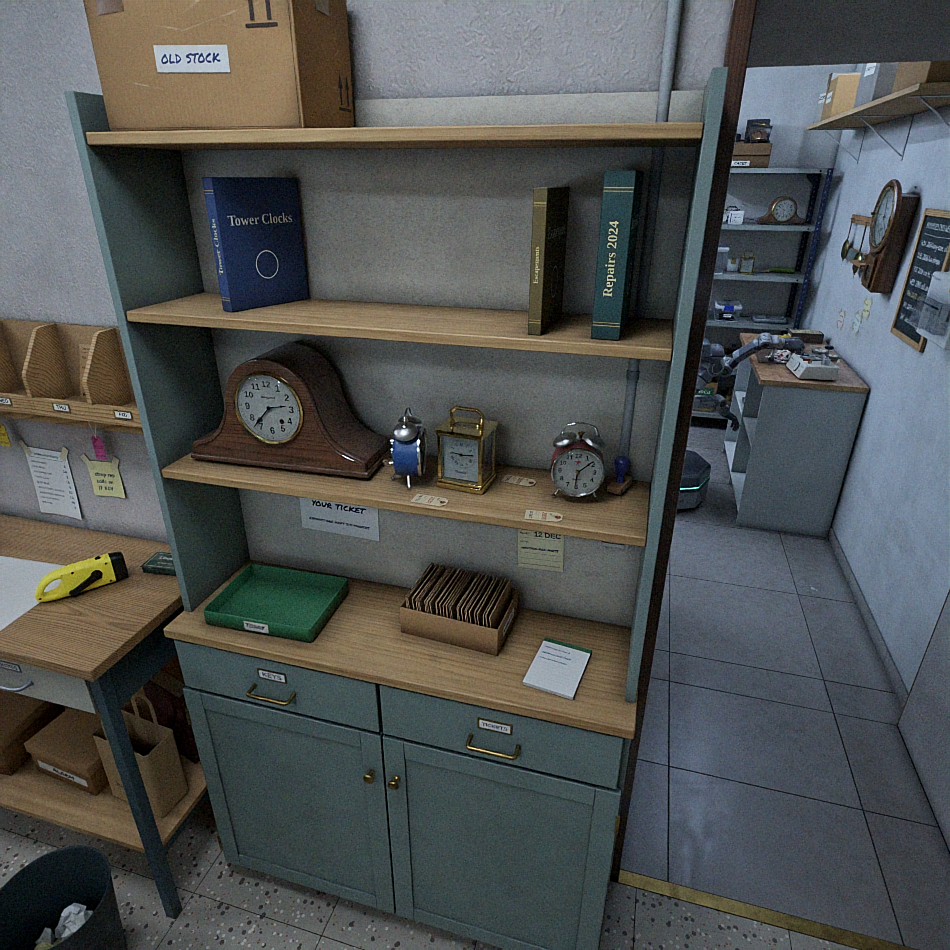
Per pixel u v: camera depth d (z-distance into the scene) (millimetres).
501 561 1471
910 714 2241
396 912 1645
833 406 3266
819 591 3088
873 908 1746
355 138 950
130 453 1680
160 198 1245
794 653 2684
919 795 2067
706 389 4970
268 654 1367
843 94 3445
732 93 998
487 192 1150
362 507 1516
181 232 1310
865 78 2943
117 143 1060
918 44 1372
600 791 1266
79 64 1283
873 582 2847
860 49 1428
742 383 4407
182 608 1597
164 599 1530
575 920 1463
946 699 2015
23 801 1730
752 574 3218
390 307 1240
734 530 3620
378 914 1726
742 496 3592
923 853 1889
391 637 1407
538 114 1077
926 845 1912
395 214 1212
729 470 4365
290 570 1577
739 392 4406
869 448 3101
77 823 1672
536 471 1331
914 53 1470
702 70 1004
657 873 1831
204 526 1493
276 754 1520
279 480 1286
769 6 1076
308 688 1383
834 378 3264
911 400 2682
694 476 3709
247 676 1424
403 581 1577
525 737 1263
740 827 1962
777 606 2978
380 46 1118
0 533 1808
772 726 2325
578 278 1168
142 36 989
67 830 1943
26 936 1549
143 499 1736
